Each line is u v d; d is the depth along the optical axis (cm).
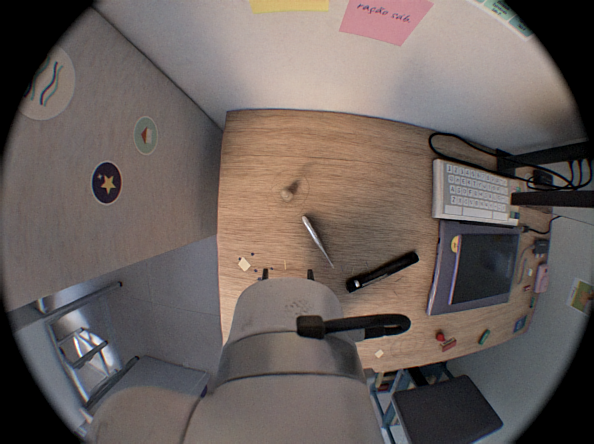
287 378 6.3
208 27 15.2
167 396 5.3
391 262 40.7
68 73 8.0
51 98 7.3
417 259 38.5
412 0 10.0
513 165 34.5
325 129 38.3
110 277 118.7
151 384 97.5
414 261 38.6
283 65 23.8
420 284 41.2
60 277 10.7
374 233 40.1
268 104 36.3
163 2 10.0
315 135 38.4
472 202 36.4
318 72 25.2
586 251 24.7
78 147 11.9
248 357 7.4
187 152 33.9
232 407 5.6
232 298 41.6
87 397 81.6
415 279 41.1
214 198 49.2
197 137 36.7
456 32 11.9
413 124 38.3
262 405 5.5
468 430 34.4
